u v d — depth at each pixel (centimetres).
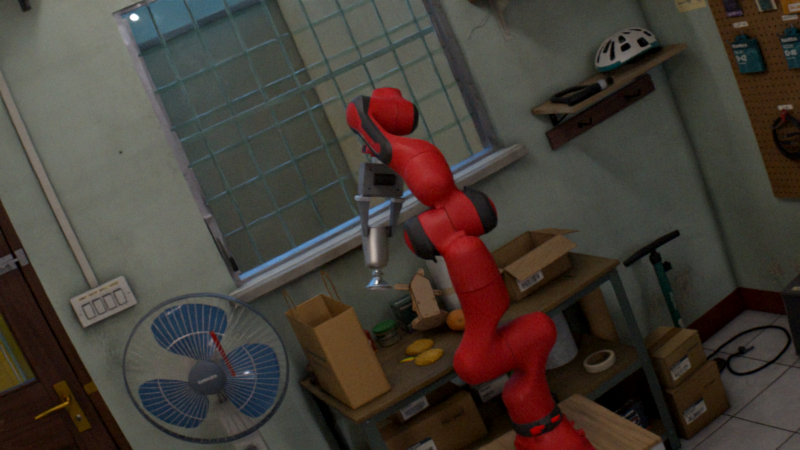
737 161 337.3
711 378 293.8
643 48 325.1
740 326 349.2
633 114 348.3
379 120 250.9
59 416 258.6
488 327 214.9
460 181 311.2
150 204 278.4
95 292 265.1
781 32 293.8
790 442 258.1
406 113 253.3
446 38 326.3
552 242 289.8
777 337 326.8
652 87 351.1
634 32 329.5
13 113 264.6
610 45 328.6
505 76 329.2
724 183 348.0
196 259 281.6
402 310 292.4
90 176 272.6
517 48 332.3
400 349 283.3
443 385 276.0
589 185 337.4
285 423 284.9
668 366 289.6
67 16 275.7
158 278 276.4
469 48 325.1
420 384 253.8
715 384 294.2
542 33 336.9
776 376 300.9
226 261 288.2
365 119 246.6
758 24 301.7
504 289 217.7
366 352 255.9
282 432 284.1
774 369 306.1
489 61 327.5
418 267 308.7
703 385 292.4
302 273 287.3
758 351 323.9
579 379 284.6
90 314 263.0
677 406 287.8
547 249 287.3
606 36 347.4
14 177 263.8
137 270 274.3
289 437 284.7
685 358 293.2
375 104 251.8
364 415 246.5
